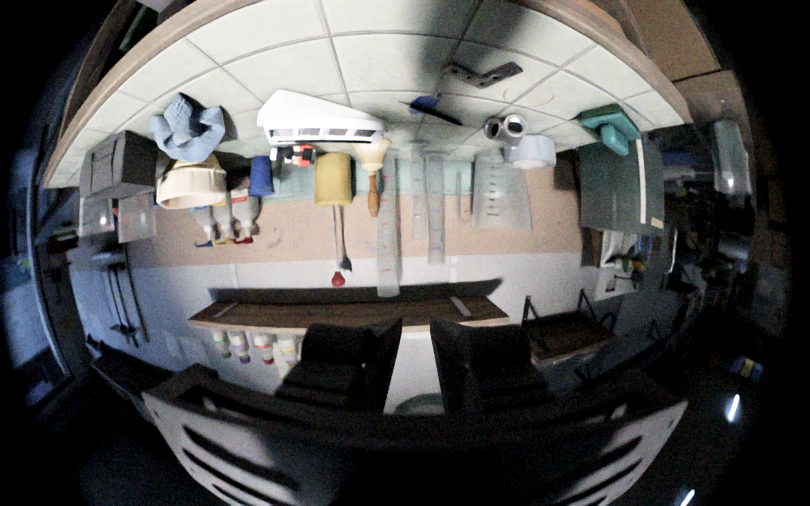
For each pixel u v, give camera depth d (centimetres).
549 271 72.2
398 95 24.3
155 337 67.8
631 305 81.2
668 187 40.2
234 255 63.9
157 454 53.8
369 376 9.8
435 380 77.9
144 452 59.2
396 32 12.5
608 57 8.6
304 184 60.2
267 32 9.8
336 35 12.2
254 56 12.2
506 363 5.9
